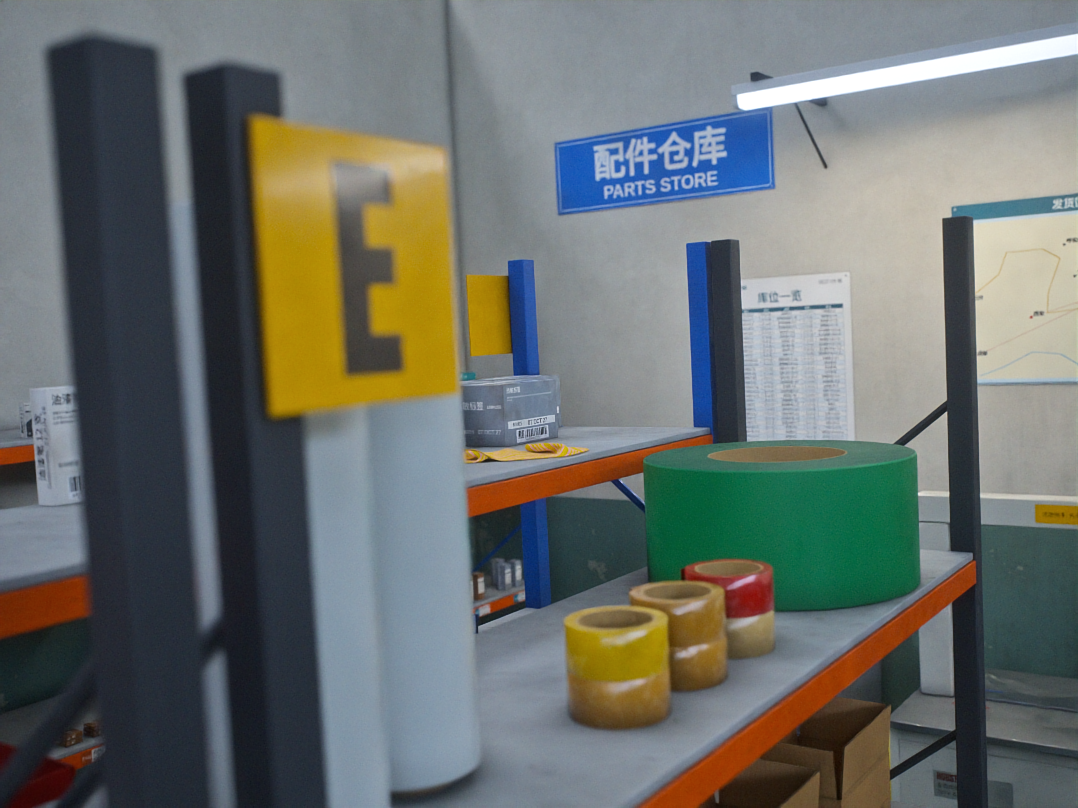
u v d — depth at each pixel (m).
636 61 4.109
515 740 1.079
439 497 0.940
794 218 3.813
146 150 0.552
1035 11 3.332
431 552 0.936
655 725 1.100
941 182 3.527
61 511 1.380
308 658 0.638
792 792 1.601
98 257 0.537
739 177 3.912
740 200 3.921
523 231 4.463
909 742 3.037
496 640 1.437
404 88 4.386
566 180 4.323
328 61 4.055
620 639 1.086
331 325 0.644
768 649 1.319
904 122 3.577
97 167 0.532
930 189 3.548
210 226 0.610
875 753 1.773
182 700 0.568
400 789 0.938
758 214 3.887
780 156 3.824
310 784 0.639
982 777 1.847
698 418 2.083
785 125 3.804
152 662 0.554
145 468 0.551
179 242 0.761
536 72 4.364
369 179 0.670
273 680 0.617
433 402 0.935
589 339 4.327
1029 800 2.870
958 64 2.961
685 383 4.105
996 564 3.528
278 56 3.863
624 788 0.953
